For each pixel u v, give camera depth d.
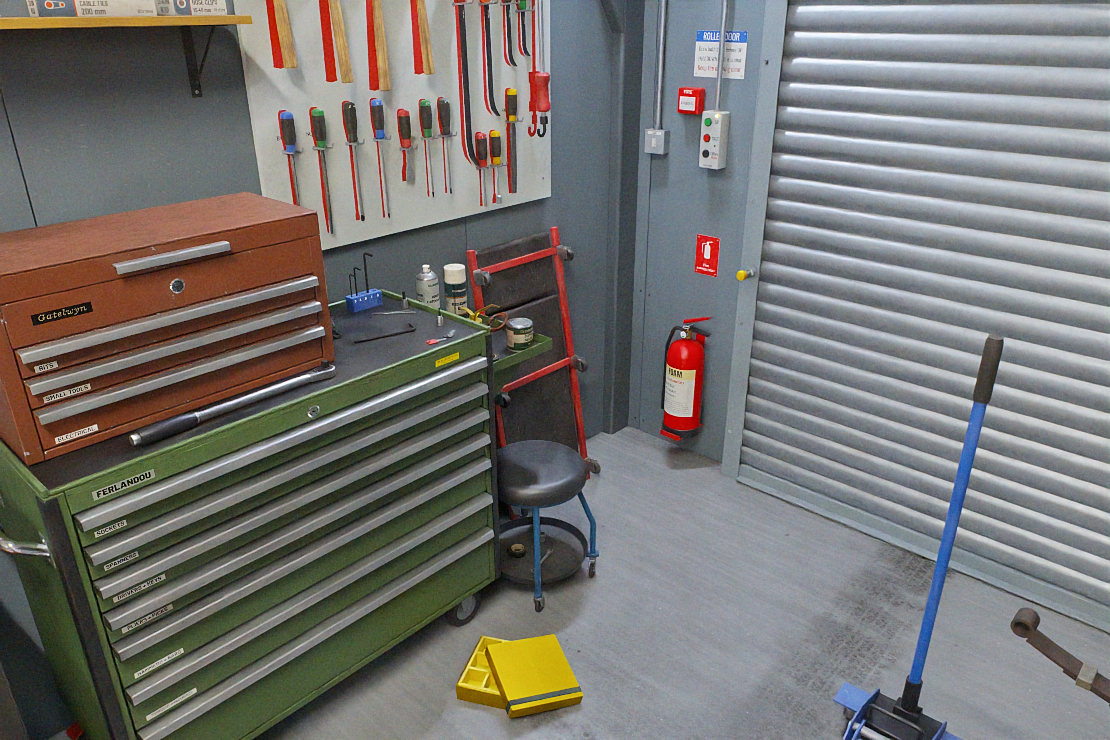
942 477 2.666
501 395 2.764
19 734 1.425
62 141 1.743
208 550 1.672
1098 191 2.145
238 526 1.679
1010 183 2.273
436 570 2.170
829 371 2.821
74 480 1.451
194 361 1.676
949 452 2.619
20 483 1.496
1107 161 2.109
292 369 1.851
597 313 3.324
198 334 1.656
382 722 2.139
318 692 2.011
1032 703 2.187
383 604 2.098
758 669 2.303
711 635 2.428
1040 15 2.102
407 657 2.352
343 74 2.068
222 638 1.753
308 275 1.816
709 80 2.854
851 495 2.912
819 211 2.671
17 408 1.451
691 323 3.229
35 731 2.061
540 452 2.557
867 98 2.457
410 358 1.934
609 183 3.142
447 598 2.282
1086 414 2.316
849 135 2.538
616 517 2.989
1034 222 2.255
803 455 3.002
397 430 1.927
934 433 2.645
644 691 2.231
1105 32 2.027
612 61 2.961
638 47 2.977
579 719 2.145
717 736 2.093
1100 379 2.264
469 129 2.481
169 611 1.644
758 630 2.447
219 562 1.688
